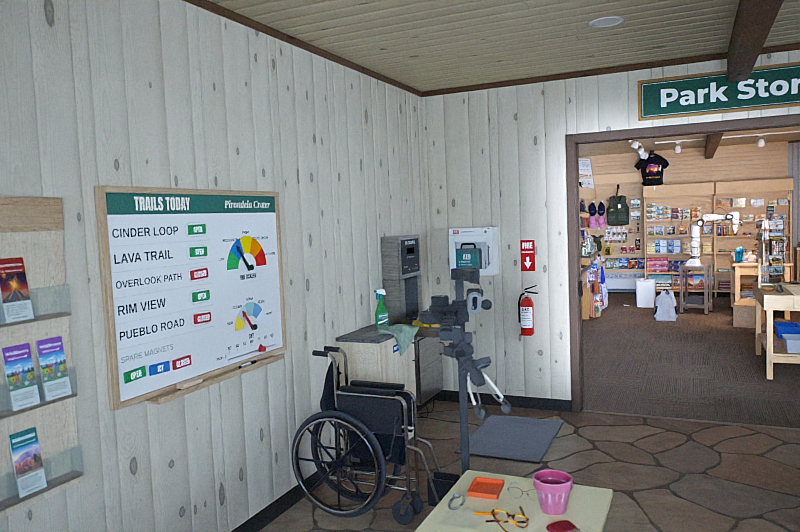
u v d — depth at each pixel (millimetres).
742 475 3906
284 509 3670
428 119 5598
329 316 4152
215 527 3145
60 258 2362
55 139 2370
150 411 2774
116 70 2625
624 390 5842
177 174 2932
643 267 12502
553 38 4047
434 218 5648
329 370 3611
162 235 2813
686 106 4731
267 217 3512
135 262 2675
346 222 4367
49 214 2308
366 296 4627
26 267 2241
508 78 5188
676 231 12008
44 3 2334
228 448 3238
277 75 3651
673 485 3806
